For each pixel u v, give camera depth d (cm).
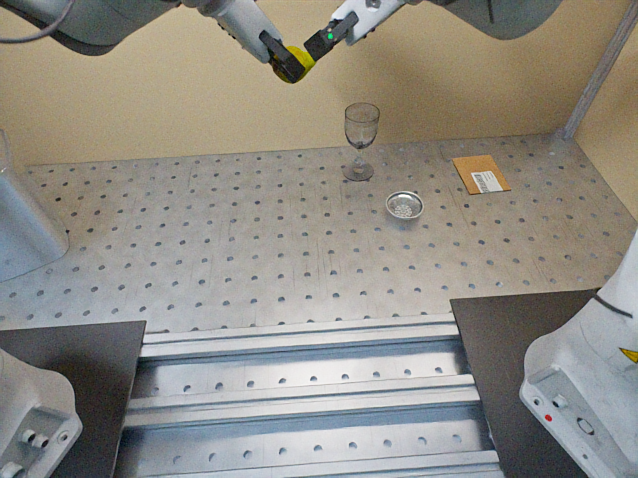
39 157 100.0
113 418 58.5
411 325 67.6
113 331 67.2
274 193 93.2
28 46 79.8
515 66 89.4
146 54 82.3
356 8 52.0
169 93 89.1
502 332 65.2
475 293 75.2
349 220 87.4
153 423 58.5
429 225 85.9
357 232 85.2
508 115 99.2
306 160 100.3
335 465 54.5
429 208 89.0
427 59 86.9
